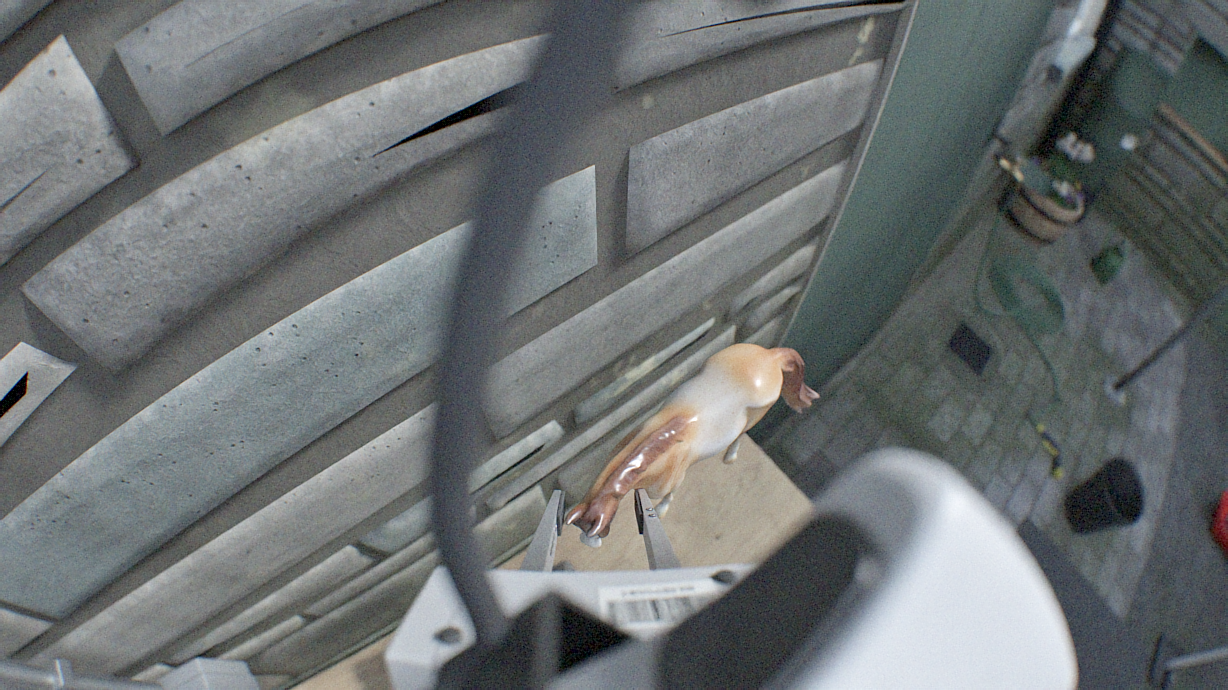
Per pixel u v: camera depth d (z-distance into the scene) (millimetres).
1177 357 1689
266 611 336
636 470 242
